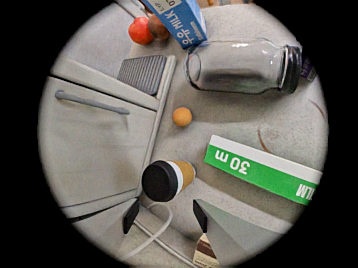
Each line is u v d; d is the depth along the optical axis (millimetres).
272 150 209
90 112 188
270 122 215
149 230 256
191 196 271
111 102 214
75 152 180
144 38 361
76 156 183
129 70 374
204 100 283
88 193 210
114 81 208
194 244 245
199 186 265
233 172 191
